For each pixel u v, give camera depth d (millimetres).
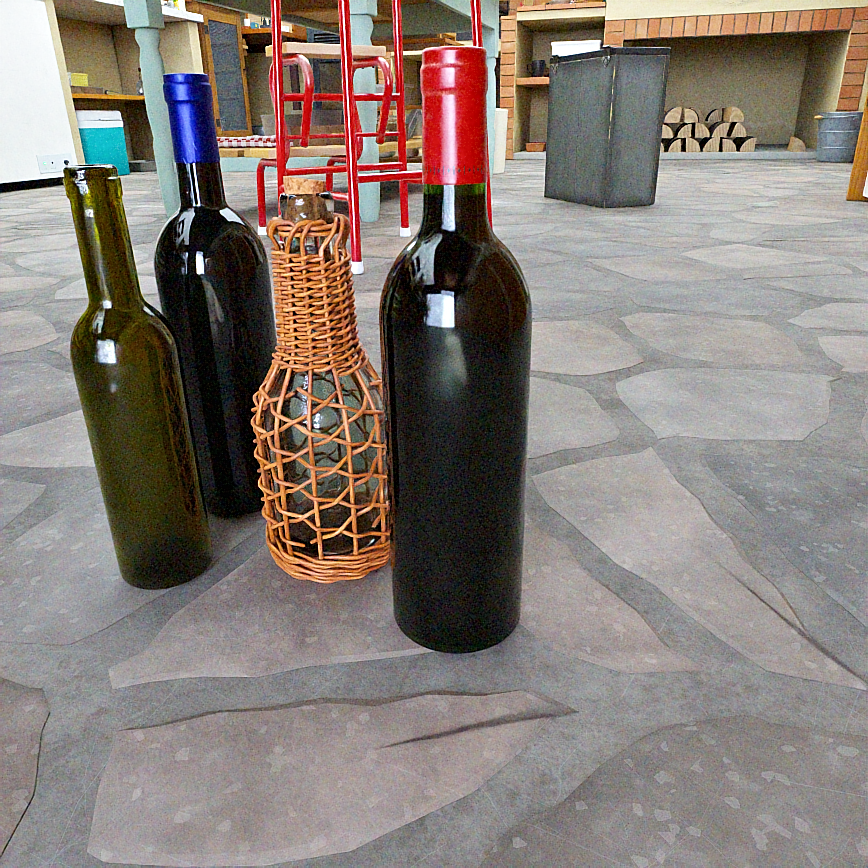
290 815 308
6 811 312
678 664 389
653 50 2128
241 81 4971
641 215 2107
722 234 1748
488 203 1511
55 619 432
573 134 2370
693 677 381
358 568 460
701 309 1086
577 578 462
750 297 1150
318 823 304
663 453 633
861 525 515
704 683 377
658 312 1080
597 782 320
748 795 313
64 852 296
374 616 430
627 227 1883
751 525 520
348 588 456
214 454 513
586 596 444
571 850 291
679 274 1324
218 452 512
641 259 1465
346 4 1227
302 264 400
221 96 4766
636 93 2161
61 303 1197
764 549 491
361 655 399
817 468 598
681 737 342
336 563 451
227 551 499
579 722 354
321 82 5205
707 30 4279
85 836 302
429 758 334
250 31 4988
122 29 4509
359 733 348
